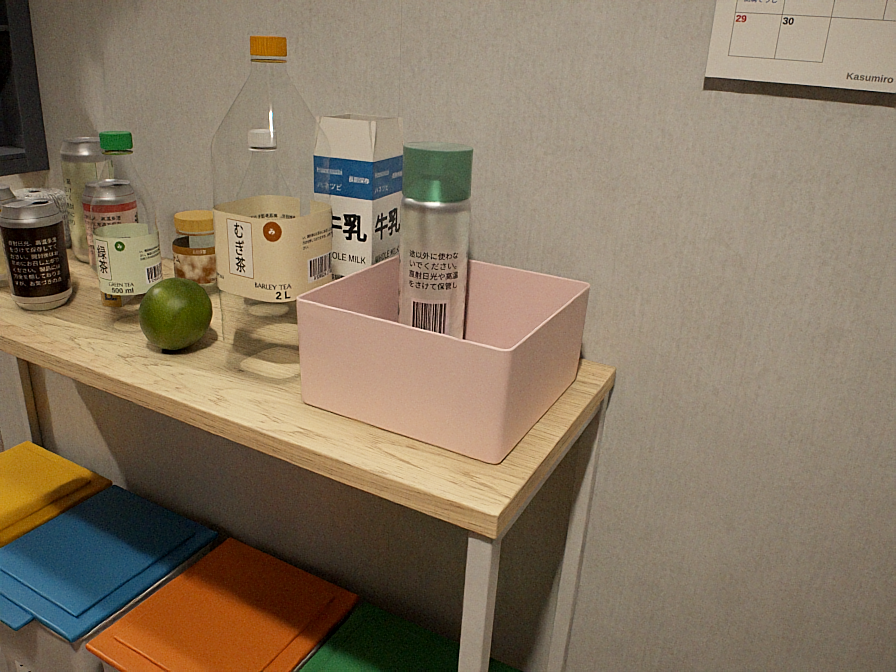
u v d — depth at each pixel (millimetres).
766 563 738
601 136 686
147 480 1237
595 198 707
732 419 709
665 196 674
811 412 670
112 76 976
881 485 659
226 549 1070
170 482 1205
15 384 1359
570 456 812
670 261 691
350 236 739
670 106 647
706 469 739
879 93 566
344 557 1050
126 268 735
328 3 781
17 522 1095
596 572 844
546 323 579
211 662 863
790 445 689
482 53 716
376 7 755
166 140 963
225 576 1007
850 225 606
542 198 734
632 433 767
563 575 842
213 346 743
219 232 638
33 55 1038
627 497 793
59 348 718
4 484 1175
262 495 1097
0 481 1182
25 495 1151
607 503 808
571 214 724
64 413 1303
